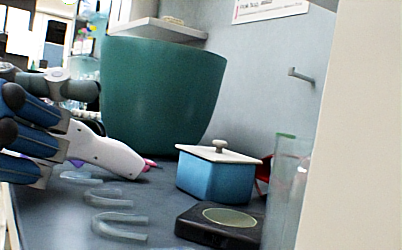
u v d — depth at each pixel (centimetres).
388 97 8.8
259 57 95.5
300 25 84.1
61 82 40.0
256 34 97.6
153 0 154.4
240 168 50.2
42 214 35.7
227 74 107.2
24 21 849.4
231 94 104.5
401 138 8.5
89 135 51.7
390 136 8.7
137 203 44.4
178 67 72.7
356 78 9.7
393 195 8.5
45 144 39.4
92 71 240.2
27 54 840.3
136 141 76.3
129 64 72.7
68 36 944.0
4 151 60.5
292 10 86.4
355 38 9.8
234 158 50.6
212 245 34.5
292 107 83.7
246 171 51.0
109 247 30.9
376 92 9.1
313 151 10.7
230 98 104.7
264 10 95.3
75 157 51.4
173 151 79.1
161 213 42.2
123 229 35.4
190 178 51.8
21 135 36.3
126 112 74.4
